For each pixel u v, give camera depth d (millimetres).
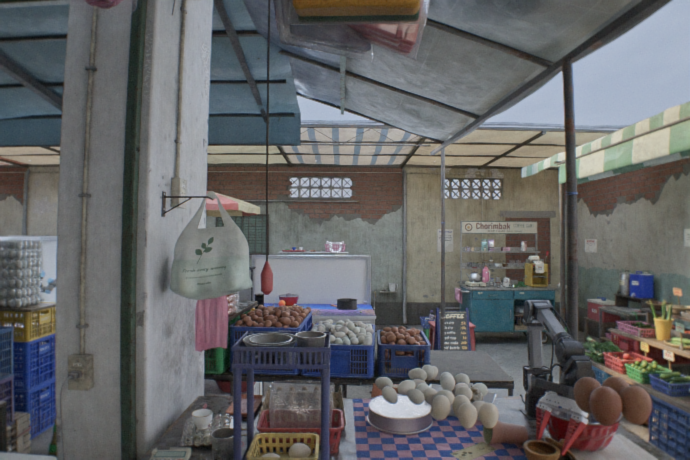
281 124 4574
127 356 1374
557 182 7764
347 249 7707
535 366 1509
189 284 1455
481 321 6110
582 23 1668
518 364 5147
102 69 1414
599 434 1182
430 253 7710
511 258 7711
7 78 3657
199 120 1897
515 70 2322
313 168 7753
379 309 7671
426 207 7739
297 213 7727
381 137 5561
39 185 7729
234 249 1512
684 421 2677
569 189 1895
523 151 6352
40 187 7727
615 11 1539
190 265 1471
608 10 1542
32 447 2871
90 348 1380
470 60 2347
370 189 7744
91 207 1397
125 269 1384
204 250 1503
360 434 1376
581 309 7019
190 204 1799
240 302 2888
